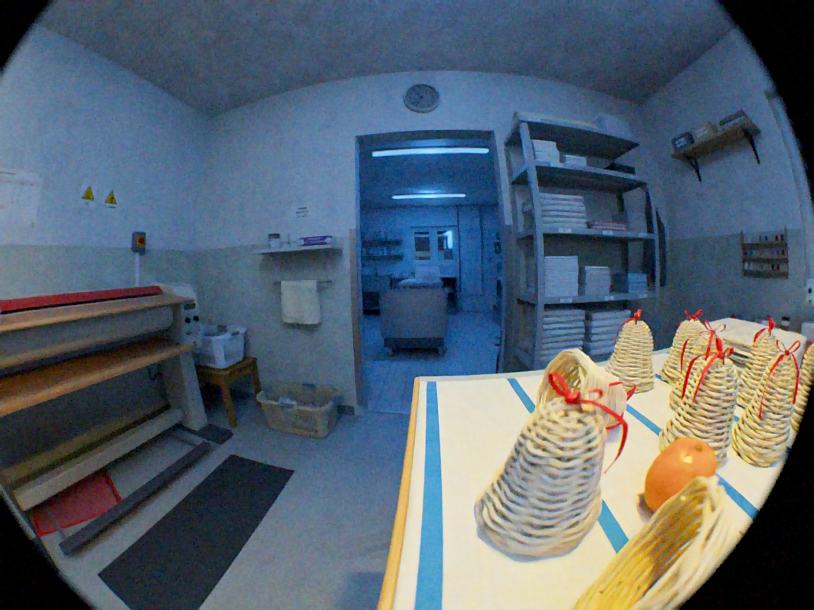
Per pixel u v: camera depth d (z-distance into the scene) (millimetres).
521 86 1598
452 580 81
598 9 642
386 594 75
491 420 261
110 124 952
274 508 902
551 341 1355
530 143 1262
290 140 1879
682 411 116
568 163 1281
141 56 856
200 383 2005
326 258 1784
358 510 949
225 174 1978
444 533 120
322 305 1898
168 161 1611
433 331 3208
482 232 6625
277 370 1982
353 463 1322
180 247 1870
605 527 81
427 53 1484
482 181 4564
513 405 286
